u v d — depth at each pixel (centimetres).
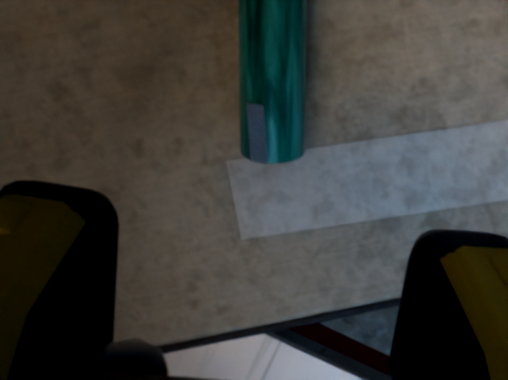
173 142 23.6
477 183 24.3
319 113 23.7
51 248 10.4
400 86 23.7
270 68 21.5
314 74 23.5
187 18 23.0
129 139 23.5
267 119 22.0
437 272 12.0
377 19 23.3
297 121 22.4
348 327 117.8
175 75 23.2
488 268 12.0
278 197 24.0
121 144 23.5
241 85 22.0
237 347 40.7
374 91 23.7
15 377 8.6
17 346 9.0
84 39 22.9
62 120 23.3
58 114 23.2
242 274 24.4
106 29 22.9
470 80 23.8
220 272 24.3
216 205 24.0
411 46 23.5
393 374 13.1
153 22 23.0
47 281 10.0
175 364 40.6
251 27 21.2
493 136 24.1
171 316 24.5
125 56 23.1
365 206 24.2
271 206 24.0
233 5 23.0
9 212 10.6
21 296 9.6
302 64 22.0
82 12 22.8
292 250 24.3
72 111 23.2
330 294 24.6
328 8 23.2
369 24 23.4
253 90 21.8
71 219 11.0
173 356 40.5
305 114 23.7
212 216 24.0
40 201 11.1
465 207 24.5
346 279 24.6
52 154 23.4
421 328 11.9
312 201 24.1
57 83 23.1
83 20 22.8
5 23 22.7
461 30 23.5
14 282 9.6
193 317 24.5
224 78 23.4
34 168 23.4
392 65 23.6
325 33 23.3
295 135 22.5
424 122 23.9
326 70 23.5
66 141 23.4
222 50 23.2
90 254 10.7
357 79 23.6
